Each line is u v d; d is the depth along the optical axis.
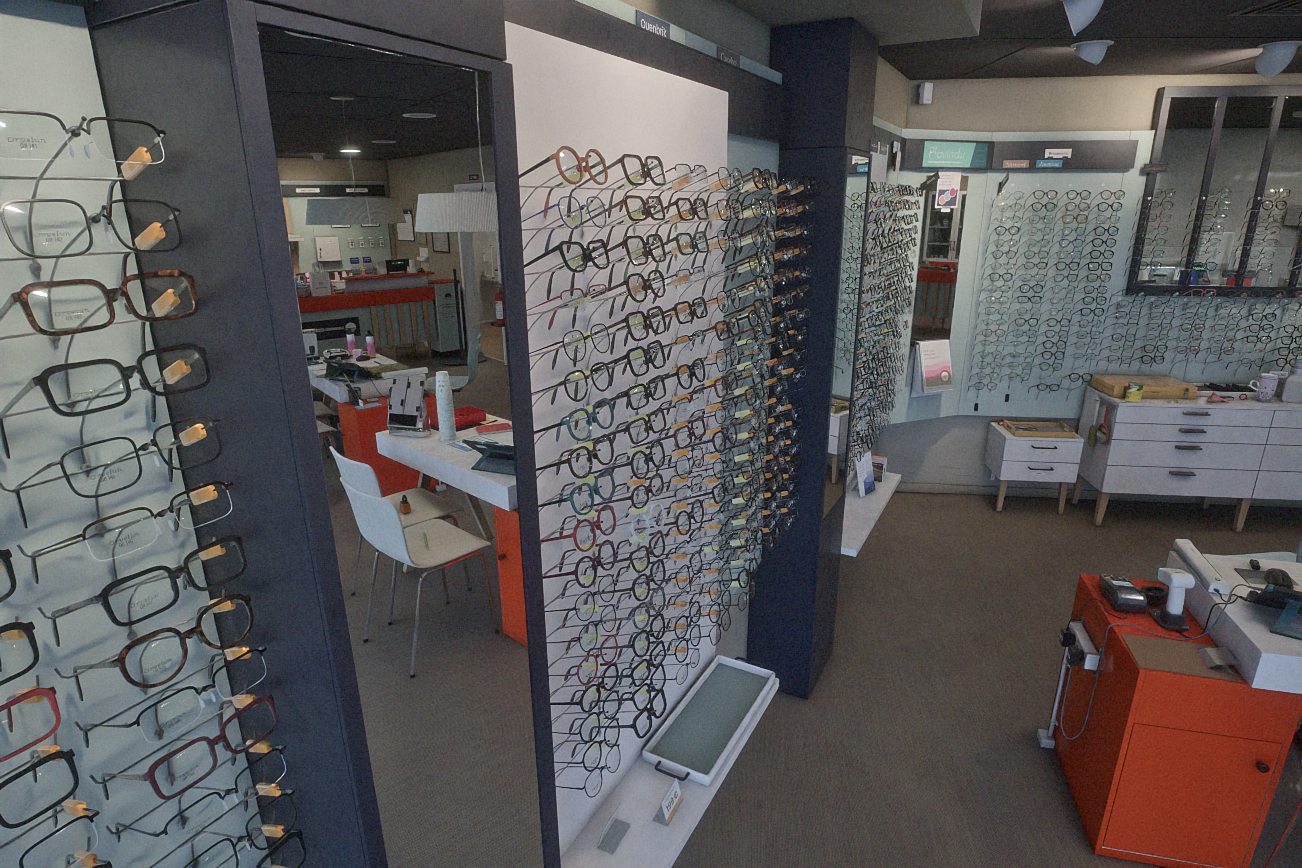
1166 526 4.211
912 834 2.172
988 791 2.327
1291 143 6.537
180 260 0.683
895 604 3.432
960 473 4.693
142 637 0.651
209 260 0.660
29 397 0.656
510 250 0.896
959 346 4.381
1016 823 2.202
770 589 2.719
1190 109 5.311
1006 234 4.176
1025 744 2.527
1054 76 3.919
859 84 2.217
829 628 2.941
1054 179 4.053
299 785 0.861
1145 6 2.521
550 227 1.139
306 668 0.775
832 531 2.730
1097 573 3.689
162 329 0.732
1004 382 4.434
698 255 1.730
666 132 1.511
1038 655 3.027
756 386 1.831
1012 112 4.020
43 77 0.630
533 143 1.144
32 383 0.554
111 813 0.770
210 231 0.648
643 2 1.544
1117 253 4.122
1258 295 4.059
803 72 2.164
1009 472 4.320
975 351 4.402
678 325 1.689
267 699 0.775
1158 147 3.908
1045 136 3.994
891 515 4.412
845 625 3.266
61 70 0.640
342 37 0.651
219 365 0.699
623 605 1.645
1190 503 4.528
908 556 3.897
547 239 1.183
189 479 0.788
